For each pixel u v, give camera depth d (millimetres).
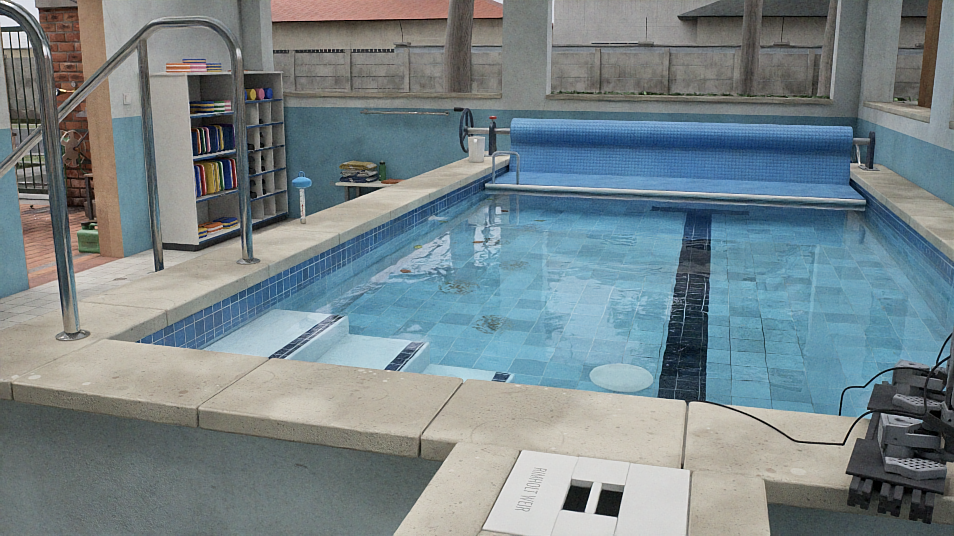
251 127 7504
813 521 1337
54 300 5406
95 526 1766
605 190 5135
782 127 5444
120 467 1709
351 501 1570
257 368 1791
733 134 5500
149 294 2366
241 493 1637
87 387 1675
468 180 4959
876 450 1322
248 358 1851
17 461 1787
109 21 6268
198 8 7355
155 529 1720
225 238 7273
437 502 1241
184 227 6825
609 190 5128
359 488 1559
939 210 3818
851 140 5307
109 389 1666
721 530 1163
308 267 3060
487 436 1466
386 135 7911
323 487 1580
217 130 7148
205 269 2660
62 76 8754
